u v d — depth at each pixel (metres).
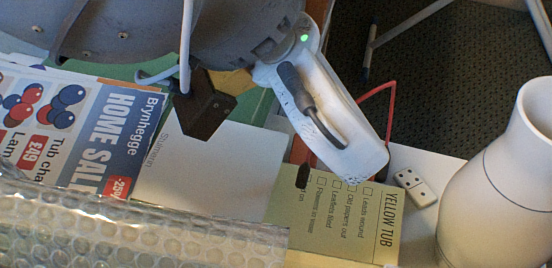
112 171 0.532
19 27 0.258
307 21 0.411
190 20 0.257
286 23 0.352
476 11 1.982
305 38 0.401
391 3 1.985
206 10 0.307
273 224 0.552
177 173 0.537
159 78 0.355
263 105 0.626
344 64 1.776
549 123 0.447
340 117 0.351
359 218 0.562
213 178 0.535
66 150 0.544
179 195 0.522
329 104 0.352
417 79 1.752
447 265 0.531
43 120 0.566
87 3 0.236
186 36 0.260
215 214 0.511
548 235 0.446
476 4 2.008
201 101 0.406
